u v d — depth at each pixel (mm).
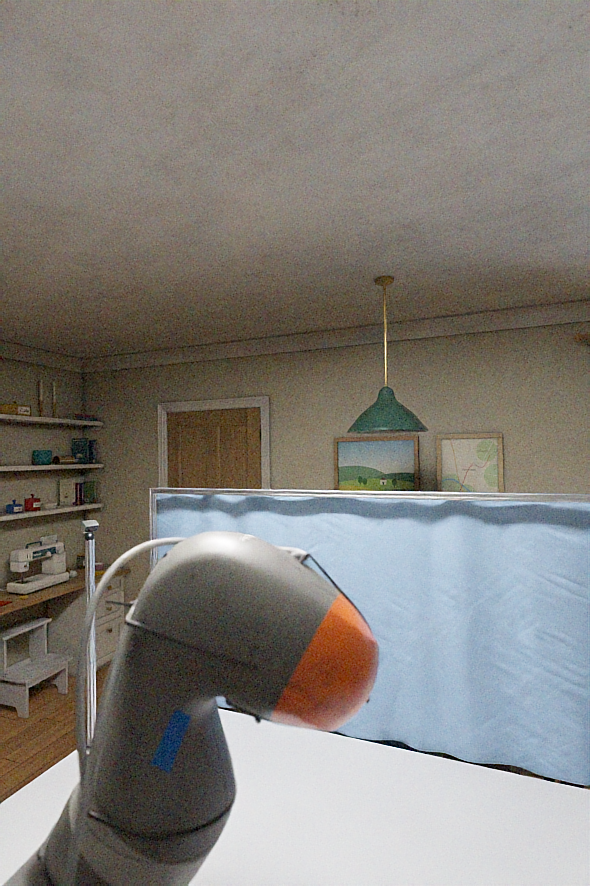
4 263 2075
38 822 1183
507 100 1159
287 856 1072
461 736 1400
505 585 1373
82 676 406
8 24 937
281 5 906
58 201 1583
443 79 1091
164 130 1247
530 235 1883
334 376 3327
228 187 1515
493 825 1152
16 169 1405
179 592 400
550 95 1145
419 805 1221
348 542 1536
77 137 1269
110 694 382
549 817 1175
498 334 2935
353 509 1534
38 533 3742
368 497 1482
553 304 2742
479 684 1388
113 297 2534
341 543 1543
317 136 1279
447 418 3045
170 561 419
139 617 411
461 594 1401
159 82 1087
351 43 992
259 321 3027
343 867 1041
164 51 1004
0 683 3168
